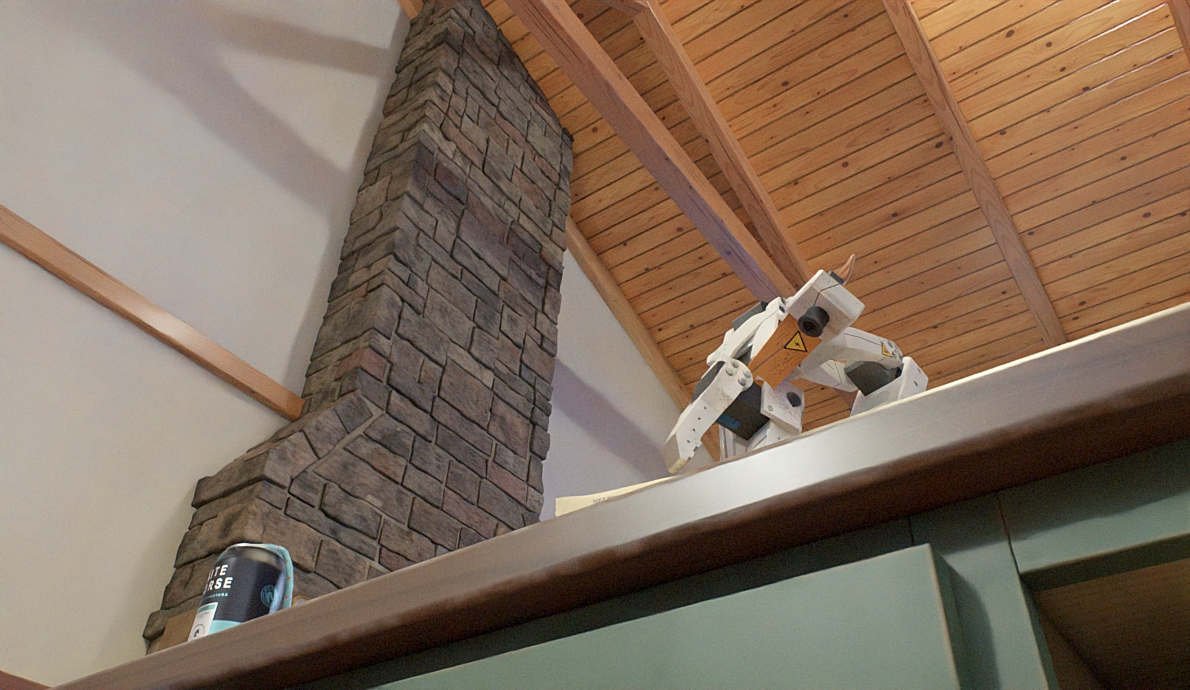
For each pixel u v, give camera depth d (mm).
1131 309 5822
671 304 6563
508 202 5100
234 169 4040
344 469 3437
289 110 4471
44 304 3113
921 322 6200
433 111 4771
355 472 3474
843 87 5478
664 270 6426
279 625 547
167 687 584
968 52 5218
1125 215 5514
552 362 4866
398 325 3971
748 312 672
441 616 480
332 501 3308
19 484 2844
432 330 4121
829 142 5676
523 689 431
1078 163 5412
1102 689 465
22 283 3076
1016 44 5140
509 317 4677
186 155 3846
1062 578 347
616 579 440
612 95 4415
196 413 3449
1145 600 399
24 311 3048
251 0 4527
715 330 6599
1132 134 5259
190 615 2624
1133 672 459
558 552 445
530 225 5193
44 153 3312
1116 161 5358
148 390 3319
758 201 5808
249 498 3116
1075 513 346
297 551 3106
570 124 5993
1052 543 345
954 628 339
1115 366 331
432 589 484
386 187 4493
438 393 4036
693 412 571
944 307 6102
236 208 3970
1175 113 5149
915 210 5788
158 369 3382
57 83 3458
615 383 6188
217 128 4043
